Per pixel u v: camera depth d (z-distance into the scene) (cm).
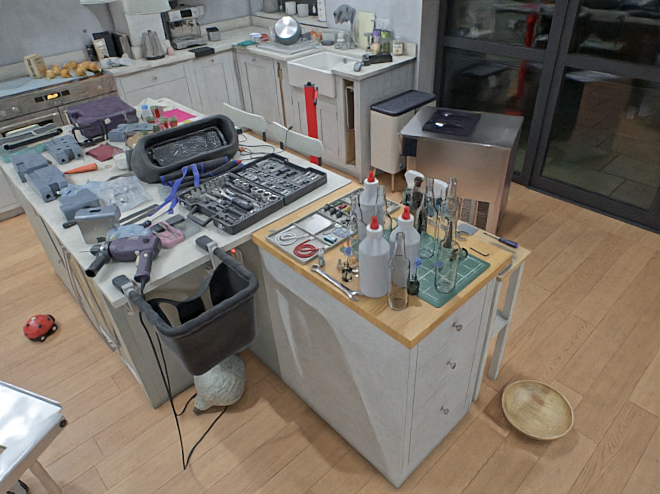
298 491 190.1
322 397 205.8
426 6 359.7
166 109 302.5
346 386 182.5
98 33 411.8
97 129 267.8
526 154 369.7
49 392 236.3
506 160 278.1
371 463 197.4
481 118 312.5
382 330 141.6
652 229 324.6
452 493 186.4
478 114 313.6
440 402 182.2
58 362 252.5
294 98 416.8
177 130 216.4
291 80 404.4
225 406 224.8
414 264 143.2
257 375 239.1
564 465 193.3
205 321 139.7
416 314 141.5
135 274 157.2
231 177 212.6
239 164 219.3
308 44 429.5
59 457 207.0
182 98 438.0
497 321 204.6
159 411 224.2
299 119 425.0
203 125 225.0
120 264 168.5
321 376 196.4
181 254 171.7
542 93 339.4
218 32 460.8
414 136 295.4
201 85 445.9
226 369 213.9
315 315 175.5
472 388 204.8
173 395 230.2
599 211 346.3
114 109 275.3
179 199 197.2
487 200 297.8
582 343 245.9
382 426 174.4
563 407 206.5
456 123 302.3
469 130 291.9
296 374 217.1
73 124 283.1
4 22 371.9
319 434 210.4
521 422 205.5
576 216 343.3
